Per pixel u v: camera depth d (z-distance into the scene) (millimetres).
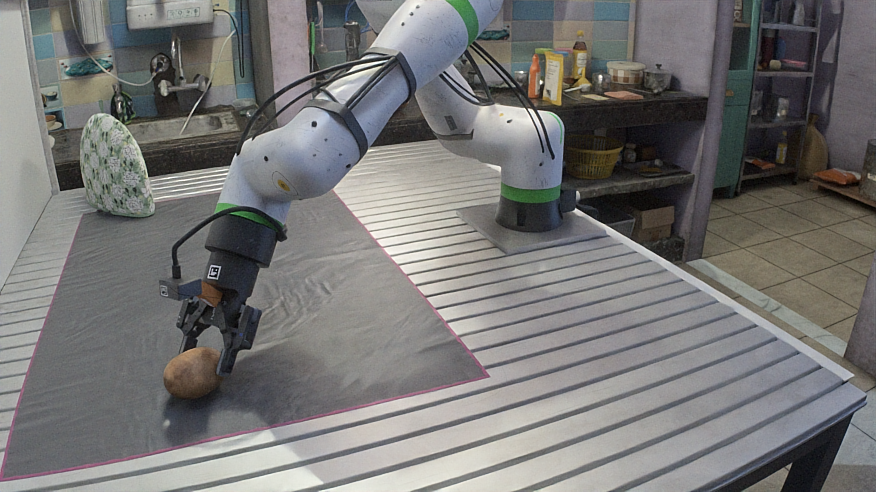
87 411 787
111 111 2241
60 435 736
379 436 760
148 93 2333
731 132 3696
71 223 1471
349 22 2138
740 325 980
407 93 885
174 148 1921
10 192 1277
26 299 1093
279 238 882
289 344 957
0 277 1129
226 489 670
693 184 2895
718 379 846
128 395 826
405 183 1698
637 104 2553
